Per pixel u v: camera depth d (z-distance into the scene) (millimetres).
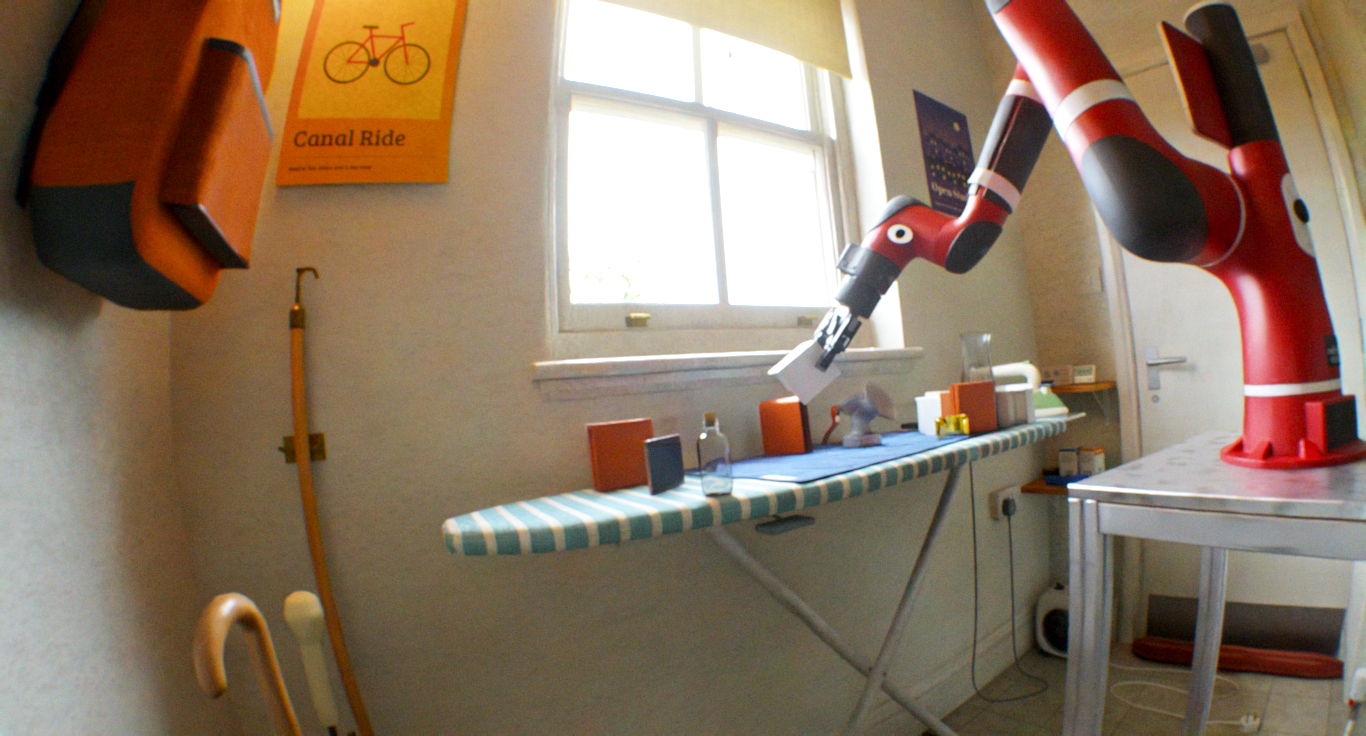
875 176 1489
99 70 149
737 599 1093
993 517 1685
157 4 173
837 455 960
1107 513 562
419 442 741
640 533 603
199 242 320
